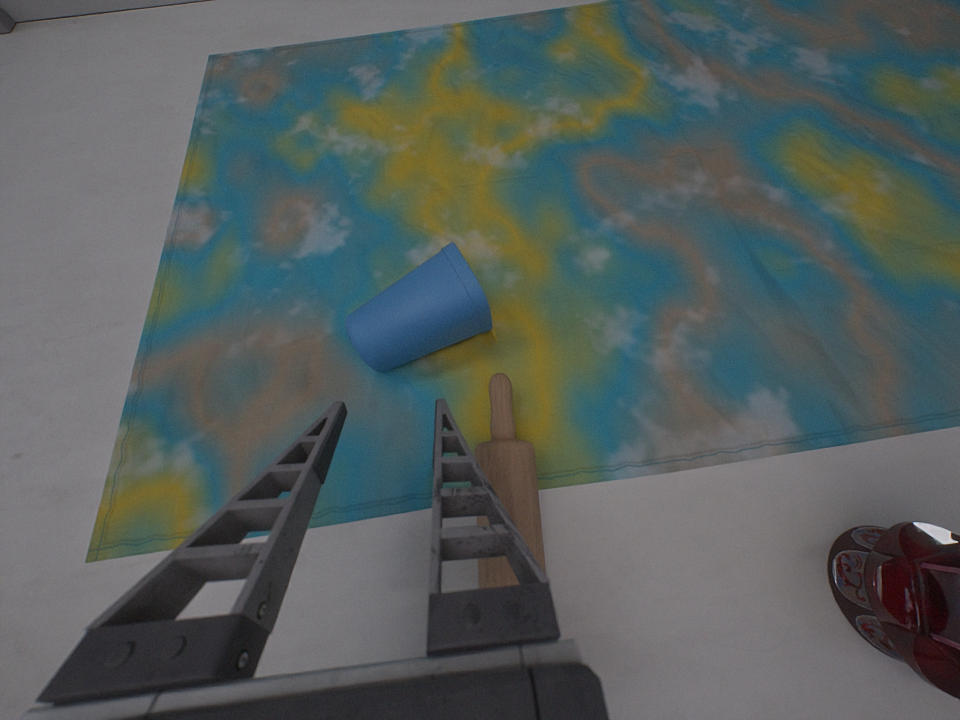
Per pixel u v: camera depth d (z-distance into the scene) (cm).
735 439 22.4
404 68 38.2
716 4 40.3
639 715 17.7
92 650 7.2
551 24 40.2
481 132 34.0
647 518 21.0
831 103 33.5
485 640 7.7
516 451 18.6
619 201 30.1
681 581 19.7
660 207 29.7
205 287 28.4
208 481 22.7
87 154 35.0
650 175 31.1
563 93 35.7
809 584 19.5
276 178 32.7
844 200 29.2
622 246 28.3
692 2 40.7
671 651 18.6
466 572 20.3
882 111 32.8
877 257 27.0
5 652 19.7
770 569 19.8
